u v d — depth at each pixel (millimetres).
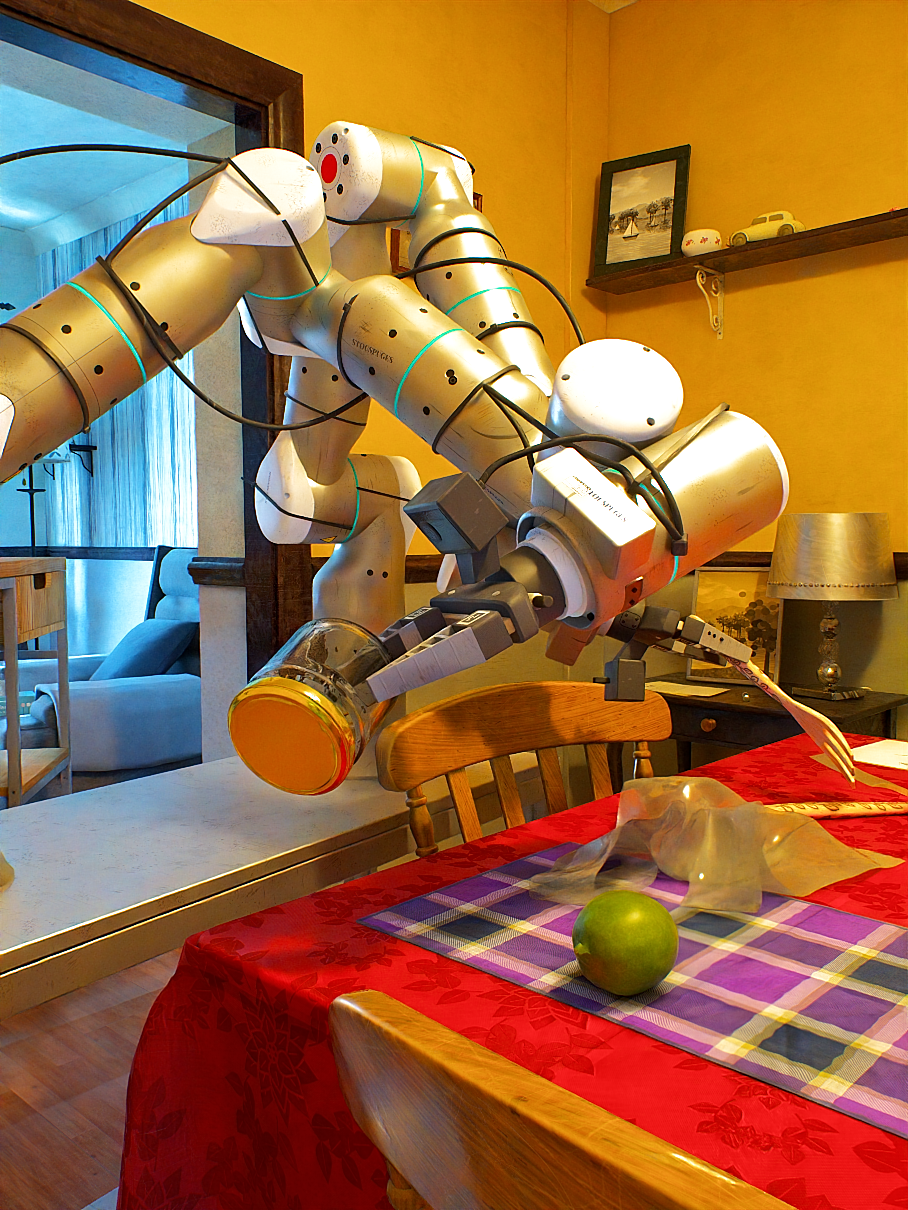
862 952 709
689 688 2507
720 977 667
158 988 2362
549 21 2777
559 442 729
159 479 4717
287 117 2139
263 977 678
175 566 3787
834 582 2254
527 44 2715
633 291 2917
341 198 1122
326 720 611
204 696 2400
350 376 978
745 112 2672
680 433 769
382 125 2359
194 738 3186
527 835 985
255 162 928
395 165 1129
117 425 4947
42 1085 1958
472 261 990
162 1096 743
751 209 2673
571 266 2862
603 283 2821
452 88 2519
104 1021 2207
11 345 839
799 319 2599
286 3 2153
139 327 879
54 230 5188
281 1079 671
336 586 1323
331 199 1134
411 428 956
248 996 693
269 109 2115
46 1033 2159
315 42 2211
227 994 713
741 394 2717
